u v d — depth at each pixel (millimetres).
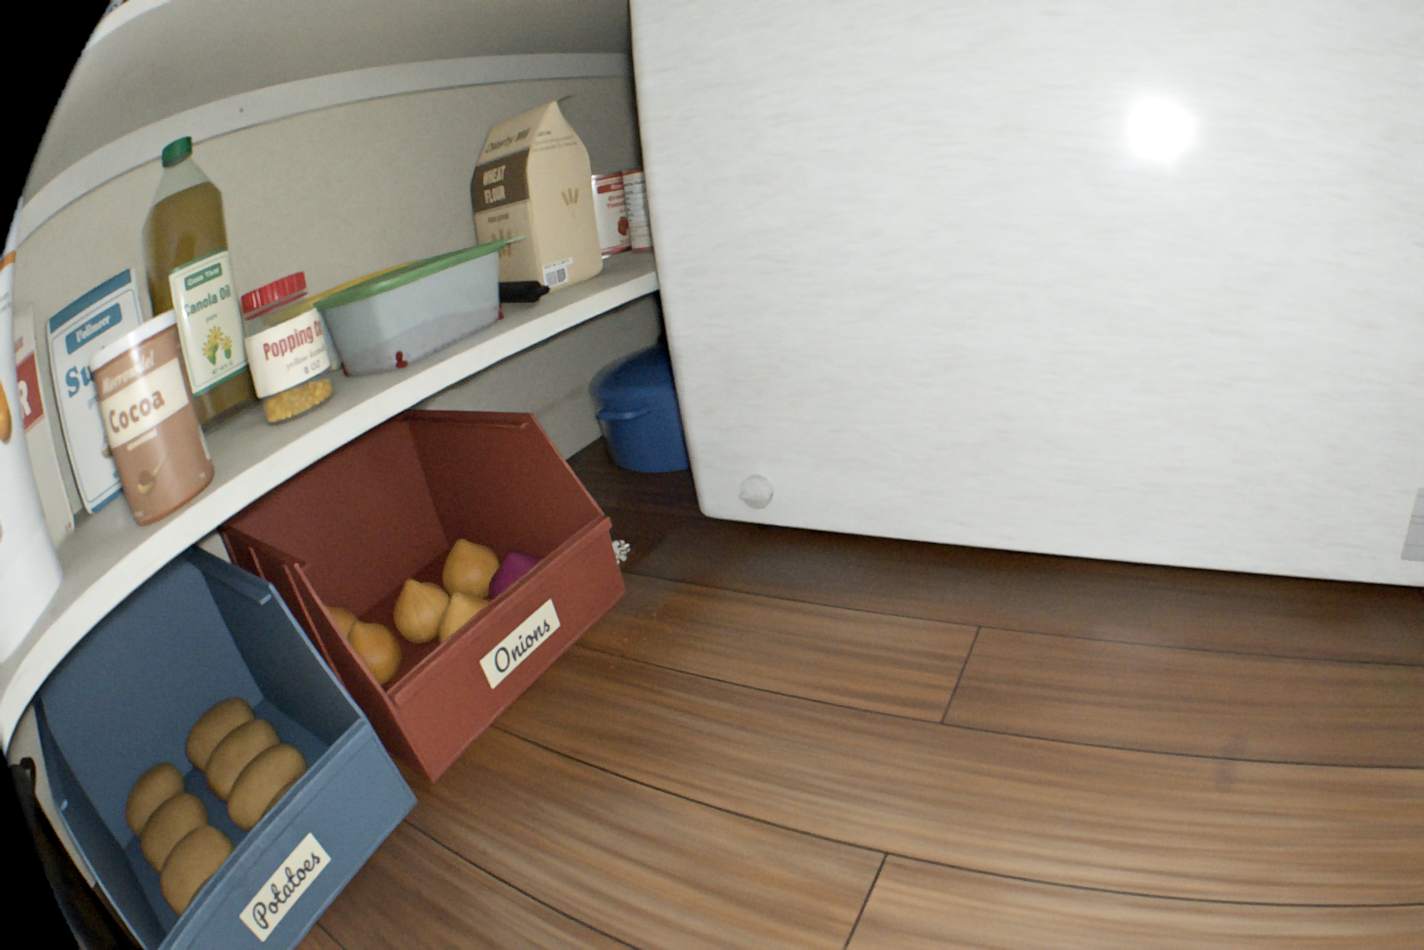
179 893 269
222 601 474
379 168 655
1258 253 516
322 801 371
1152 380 592
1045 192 548
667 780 507
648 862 438
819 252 627
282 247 548
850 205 599
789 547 803
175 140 323
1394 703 508
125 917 167
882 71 535
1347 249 490
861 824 469
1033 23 484
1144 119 497
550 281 698
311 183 564
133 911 198
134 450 243
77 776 261
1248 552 634
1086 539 679
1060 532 684
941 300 616
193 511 281
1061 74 499
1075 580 713
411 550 770
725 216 635
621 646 656
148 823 304
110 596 213
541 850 439
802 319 662
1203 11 440
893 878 428
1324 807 433
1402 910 343
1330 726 500
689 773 514
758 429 732
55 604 178
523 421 668
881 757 525
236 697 511
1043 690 578
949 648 635
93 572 212
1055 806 472
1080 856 432
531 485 708
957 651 630
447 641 507
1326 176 470
